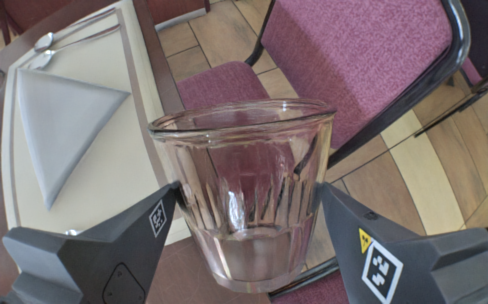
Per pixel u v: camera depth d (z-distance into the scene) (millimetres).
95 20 365
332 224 106
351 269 86
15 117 306
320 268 555
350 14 343
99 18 367
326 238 947
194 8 1289
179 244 254
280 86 1174
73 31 359
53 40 356
